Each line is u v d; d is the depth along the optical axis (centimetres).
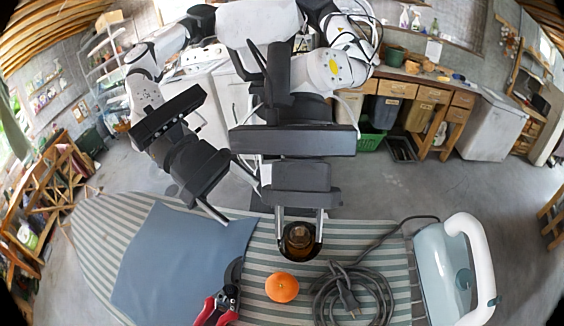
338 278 24.6
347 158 170.1
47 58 78.1
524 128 106.1
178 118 21.8
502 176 121.7
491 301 7.4
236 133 17.1
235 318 20.2
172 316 19.8
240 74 59.6
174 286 24.4
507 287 41.3
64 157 34.8
